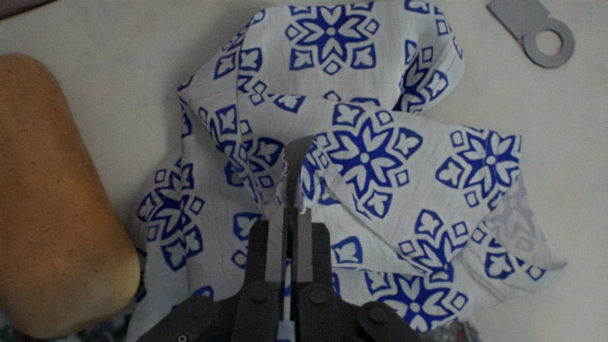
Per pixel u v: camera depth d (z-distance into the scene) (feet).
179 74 0.880
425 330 0.784
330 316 0.513
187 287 0.775
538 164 0.857
